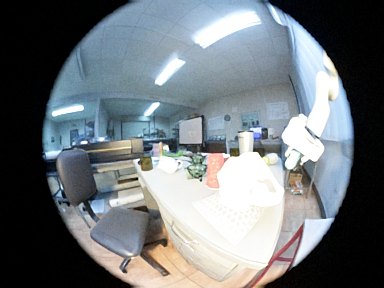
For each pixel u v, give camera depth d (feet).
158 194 0.854
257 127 9.184
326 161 1.282
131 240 0.718
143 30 1.921
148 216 1.499
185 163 2.107
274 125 8.338
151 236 1.834
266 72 5.900
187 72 7.113
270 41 2.316
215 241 0.330
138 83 7.276
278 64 4.198
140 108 14.504
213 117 14.432
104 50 1.726
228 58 5.190
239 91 10.818
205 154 3.091
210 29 2.475
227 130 12.954
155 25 1.860
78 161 0.854
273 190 0.417
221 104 13.180
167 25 2.087
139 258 0.823
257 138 8.785
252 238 0.287
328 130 1.065
